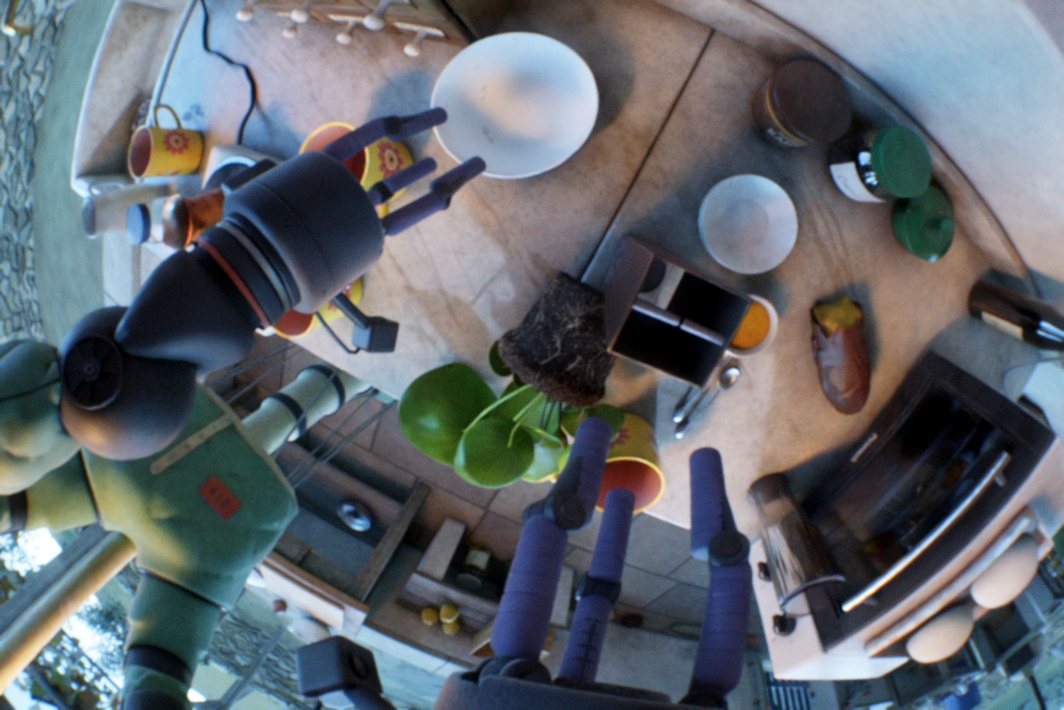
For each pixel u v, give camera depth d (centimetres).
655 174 34.8
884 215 29.5
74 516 28.5
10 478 6.5
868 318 34.3
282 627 368.5
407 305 45.9
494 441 37.3
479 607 148.1
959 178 20.4
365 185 31.8
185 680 27.8
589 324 32.1
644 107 32.2
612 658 174.8
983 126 12.8
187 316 12.0
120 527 35.2
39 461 8.0
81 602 25.0
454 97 32.2
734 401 42.1
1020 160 11.2
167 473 39.7
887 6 10.9
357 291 44.7
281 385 176.2
